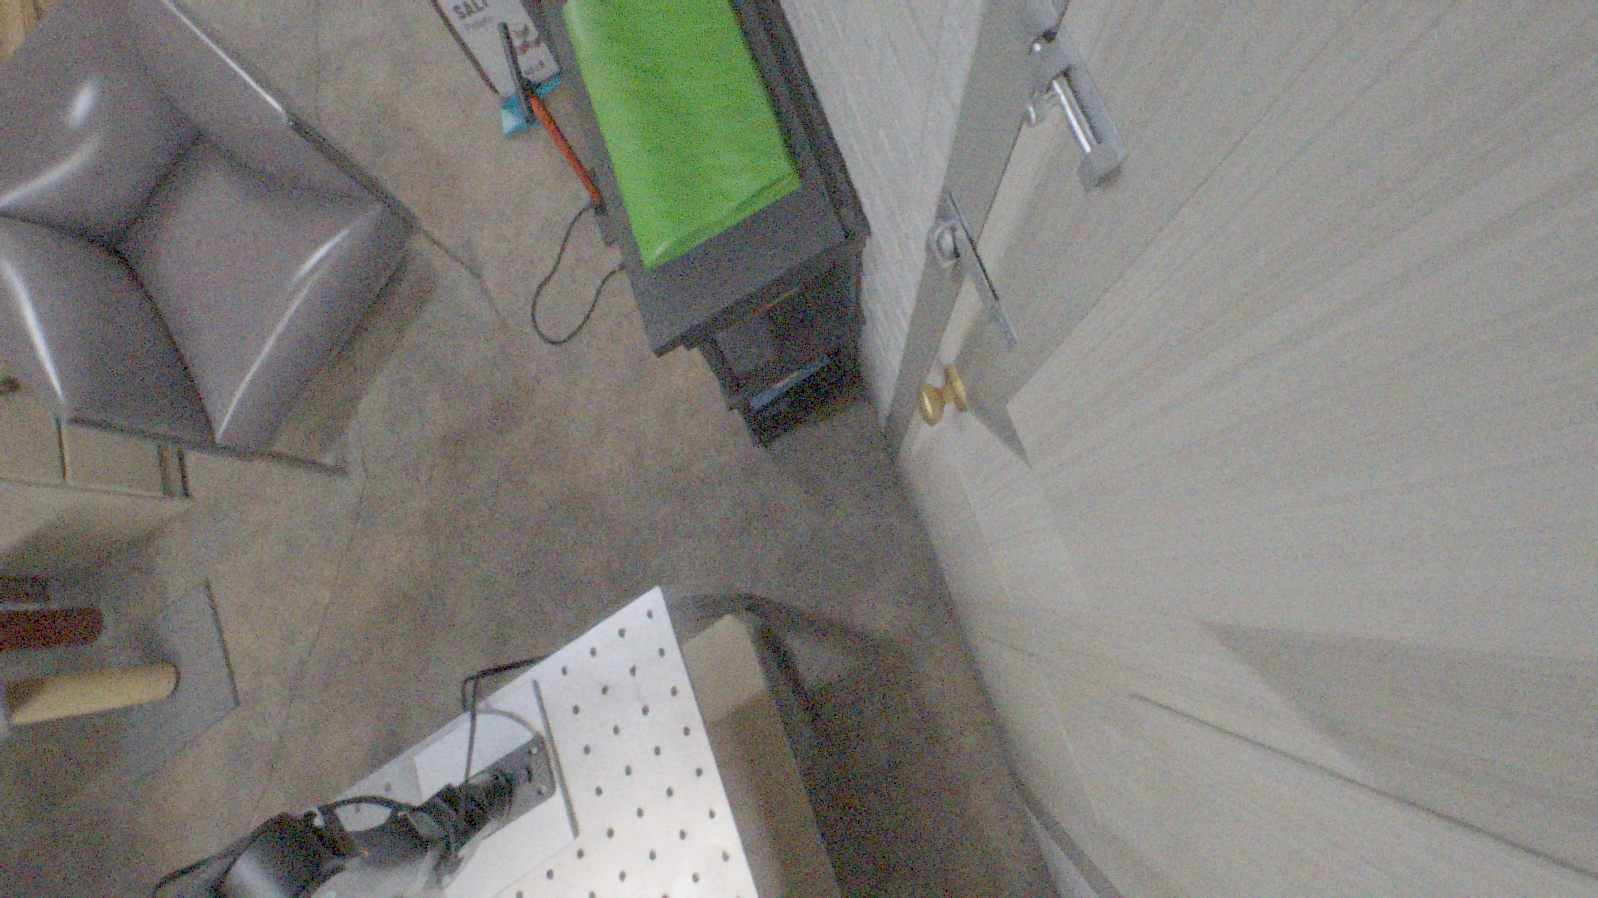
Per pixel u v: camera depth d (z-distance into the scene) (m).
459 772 0.907
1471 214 0.214
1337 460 0.303
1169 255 0.370
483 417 1.963
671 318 1.032
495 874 0.881
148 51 1.437
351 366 2.009
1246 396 0.348
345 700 1.817
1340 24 0.238
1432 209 0.226
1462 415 0.240
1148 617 0.569
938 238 0.688
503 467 1.931
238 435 1.567
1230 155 0.303
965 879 1.681
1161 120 0.344
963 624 1.638
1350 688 0.352
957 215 0.671
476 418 1.964
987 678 1.539
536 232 2.077
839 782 1.735
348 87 2.205
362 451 1.955
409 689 1.817
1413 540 0.278
